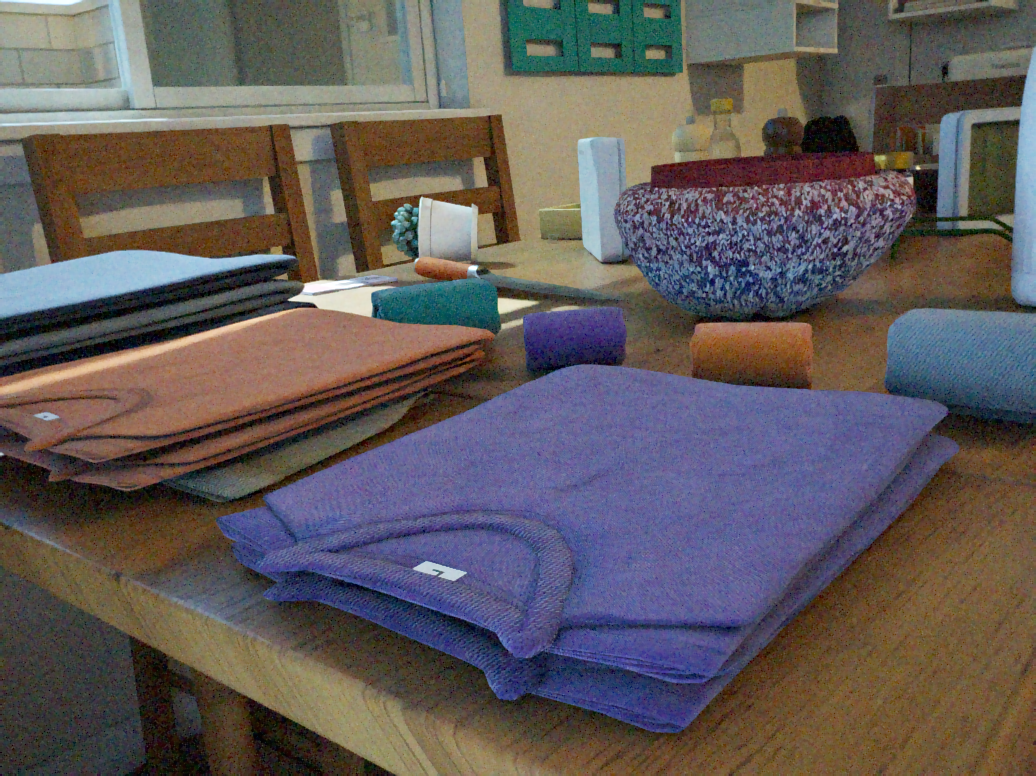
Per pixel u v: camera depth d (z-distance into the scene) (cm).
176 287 71.4
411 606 32.0
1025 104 70.0
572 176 219.6
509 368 65.7
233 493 43.3
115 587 37.3
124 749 146.1
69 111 141.2
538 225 211.9
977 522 36.2
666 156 249.9
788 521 31.1
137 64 145.8
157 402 48.4
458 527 34.2
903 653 28.0
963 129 112.2
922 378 46.3
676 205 68.1
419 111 176.9
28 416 48.3
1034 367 43.1
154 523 42.5
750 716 25.6
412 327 60.7
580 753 24.6
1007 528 35.5
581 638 26.2
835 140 281.4
